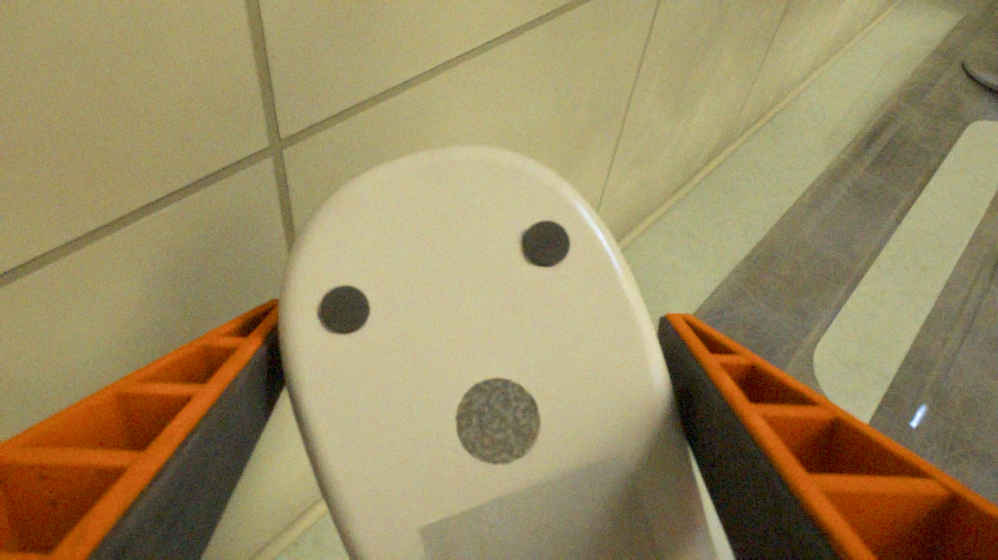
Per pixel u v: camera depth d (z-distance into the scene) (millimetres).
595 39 202
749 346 301
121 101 100
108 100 98
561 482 93
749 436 79
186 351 94
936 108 461
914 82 480
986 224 389
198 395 82
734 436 81
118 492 63
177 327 135
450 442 94
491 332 97
